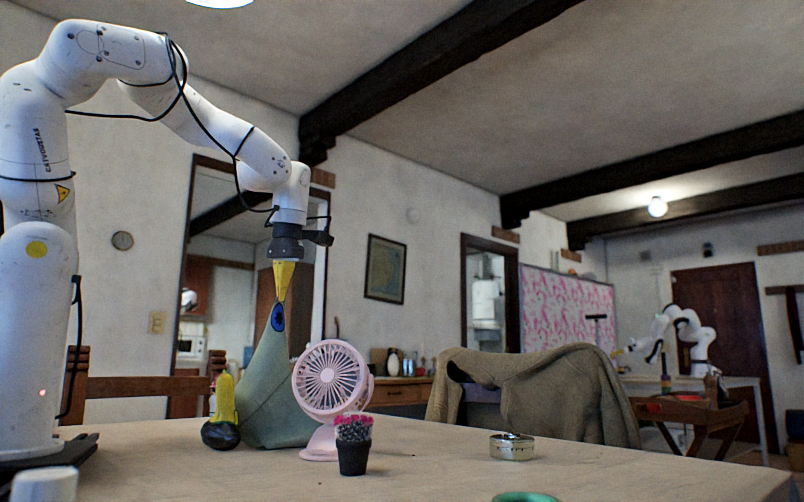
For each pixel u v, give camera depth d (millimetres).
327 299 3411
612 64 2780
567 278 4762
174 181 2791
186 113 852
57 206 698
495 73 2897
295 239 1006
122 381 1320
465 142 3835
